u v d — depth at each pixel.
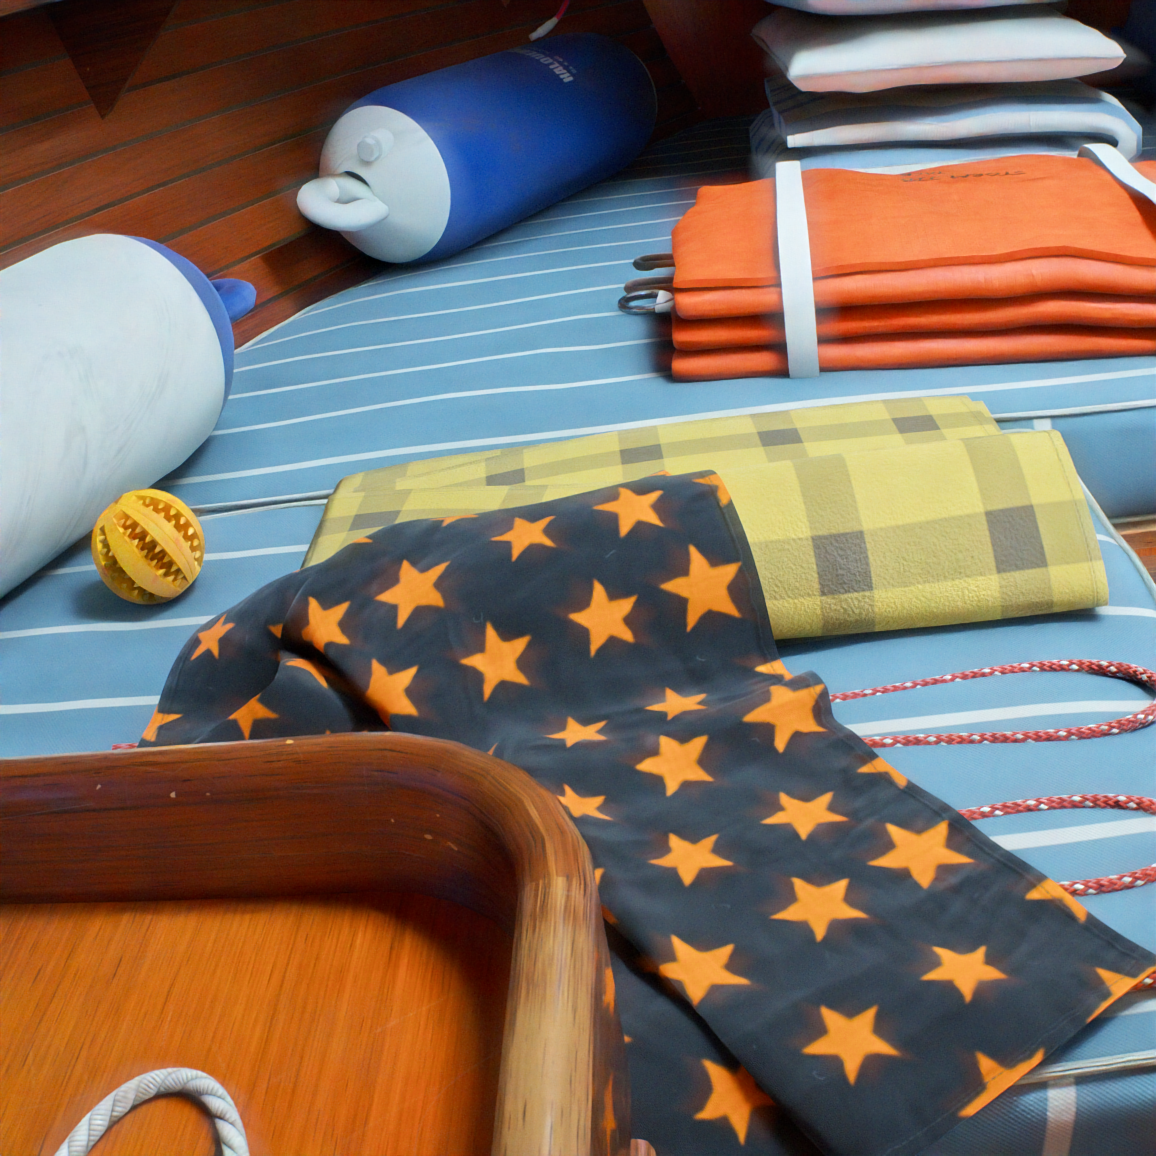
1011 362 0.913
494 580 0.601
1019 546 0.604
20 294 0.788
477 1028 0.293
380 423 0.975
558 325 1.127
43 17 1.144
